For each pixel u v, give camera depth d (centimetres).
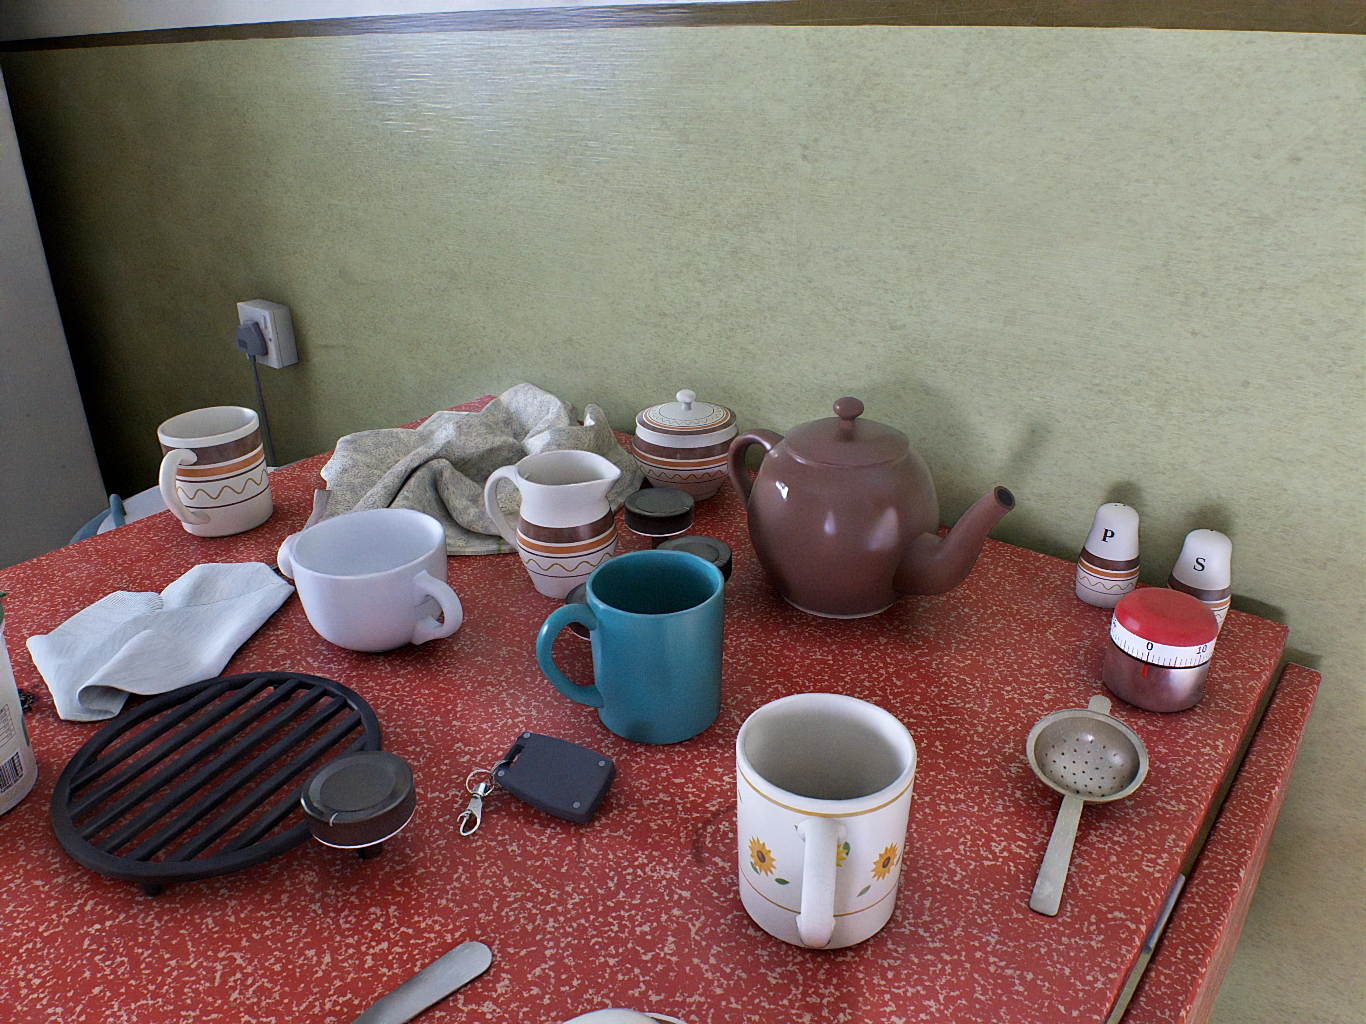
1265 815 59.3
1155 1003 47.8
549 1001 45.3
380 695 66.6
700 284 99.6
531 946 48.1
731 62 89.0
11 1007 44.6
